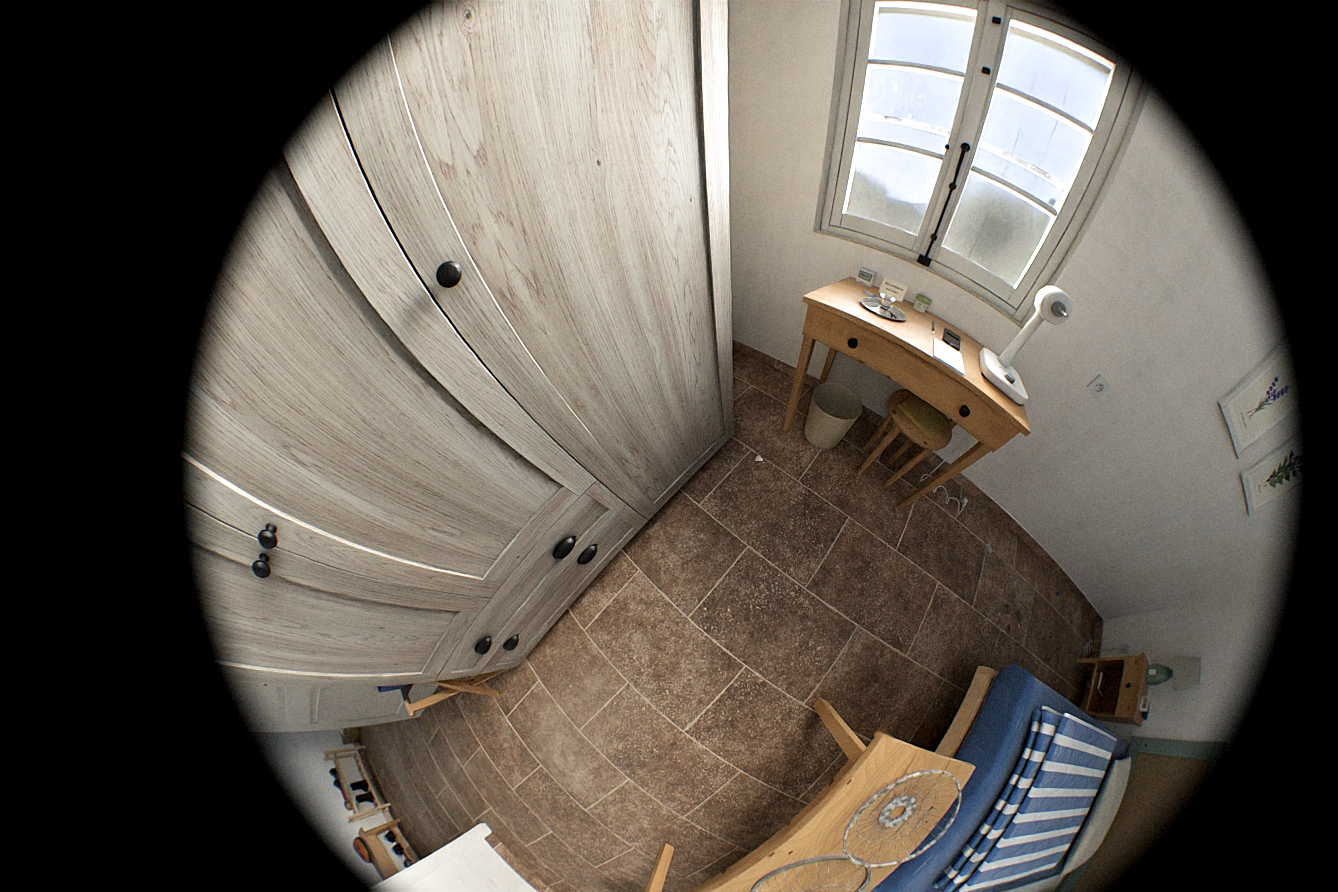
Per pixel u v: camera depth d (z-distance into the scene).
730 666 0.742
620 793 0.387
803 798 0.416
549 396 0.349
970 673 0.618
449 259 0.095
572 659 0.696
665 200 0.266
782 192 0.644
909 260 0.601
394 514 0.145
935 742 0.472
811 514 1.055
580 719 0.559
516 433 0.324
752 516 1.050
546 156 0.091
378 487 0.113
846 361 1.173
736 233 0.933
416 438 0.162
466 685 0.350
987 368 0.458
